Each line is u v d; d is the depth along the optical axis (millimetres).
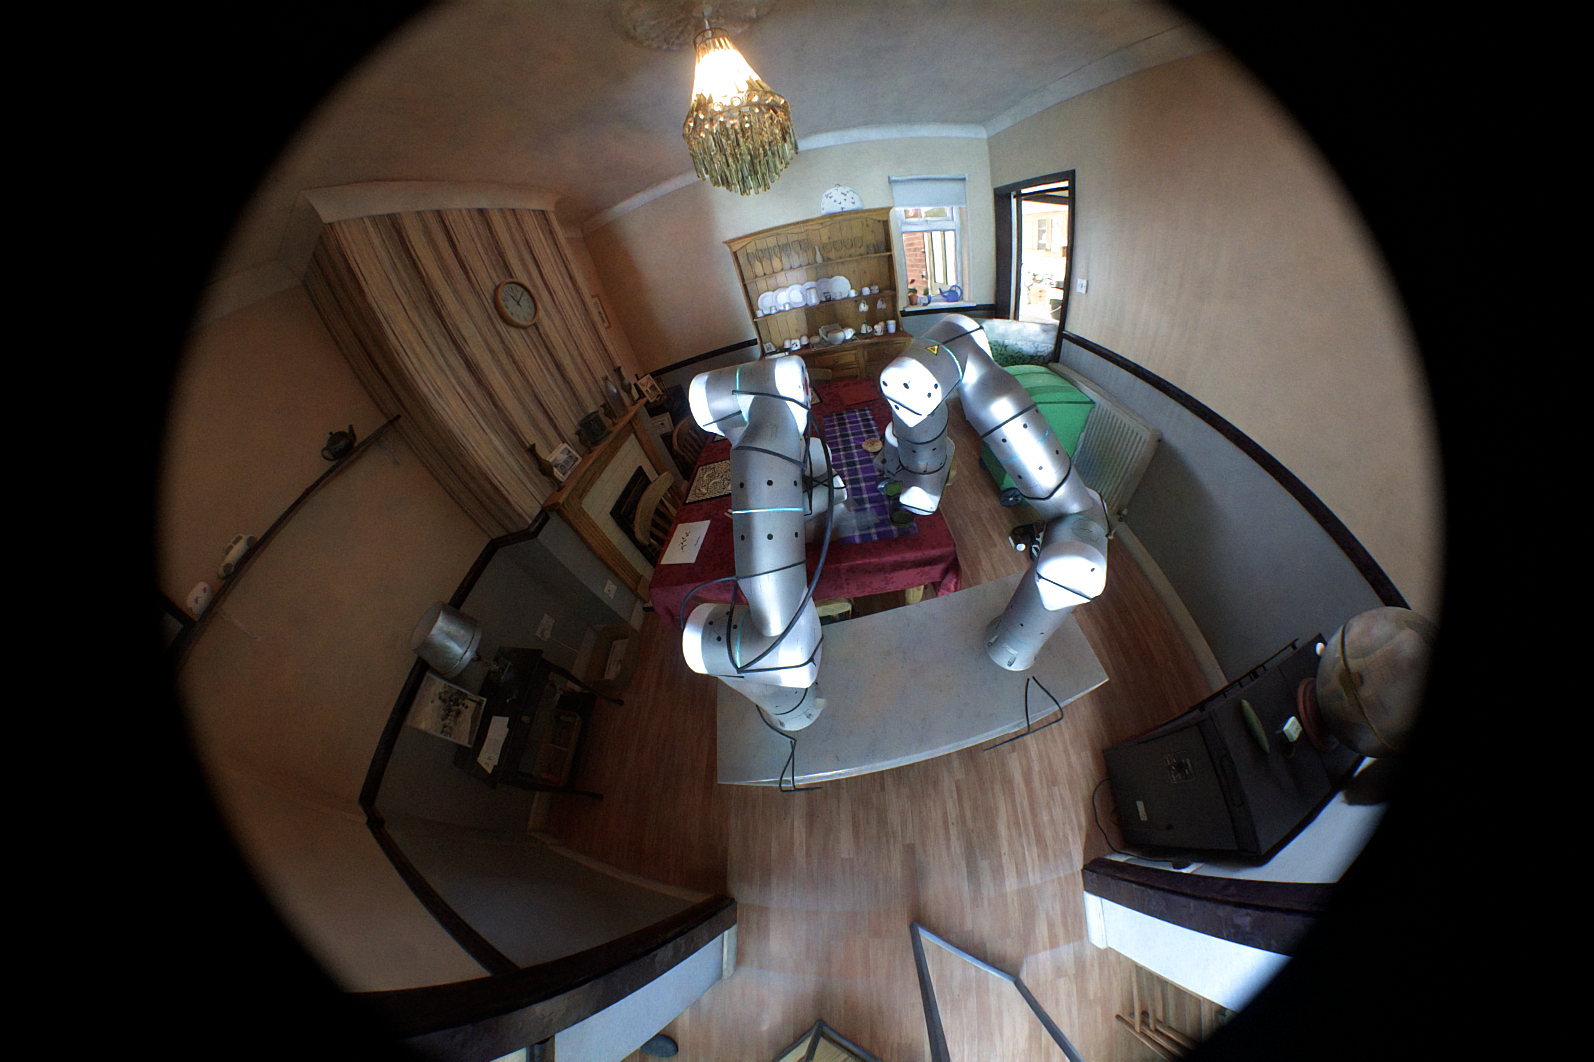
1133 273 856
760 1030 383
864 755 610
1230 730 325
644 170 1288
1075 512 426
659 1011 274
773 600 411
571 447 1506
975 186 1573
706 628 444
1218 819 254
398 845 297
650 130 864
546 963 209
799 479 435
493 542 1242
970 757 1036
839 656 794
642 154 1077
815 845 934
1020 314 2970
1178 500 999
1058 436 1480
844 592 1089
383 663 609
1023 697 595
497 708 914
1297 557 385
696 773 1221
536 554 1326
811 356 2422
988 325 1876
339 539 508
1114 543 1470
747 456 405
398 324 521
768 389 418
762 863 907
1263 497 527
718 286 2320
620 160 1045
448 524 1012
